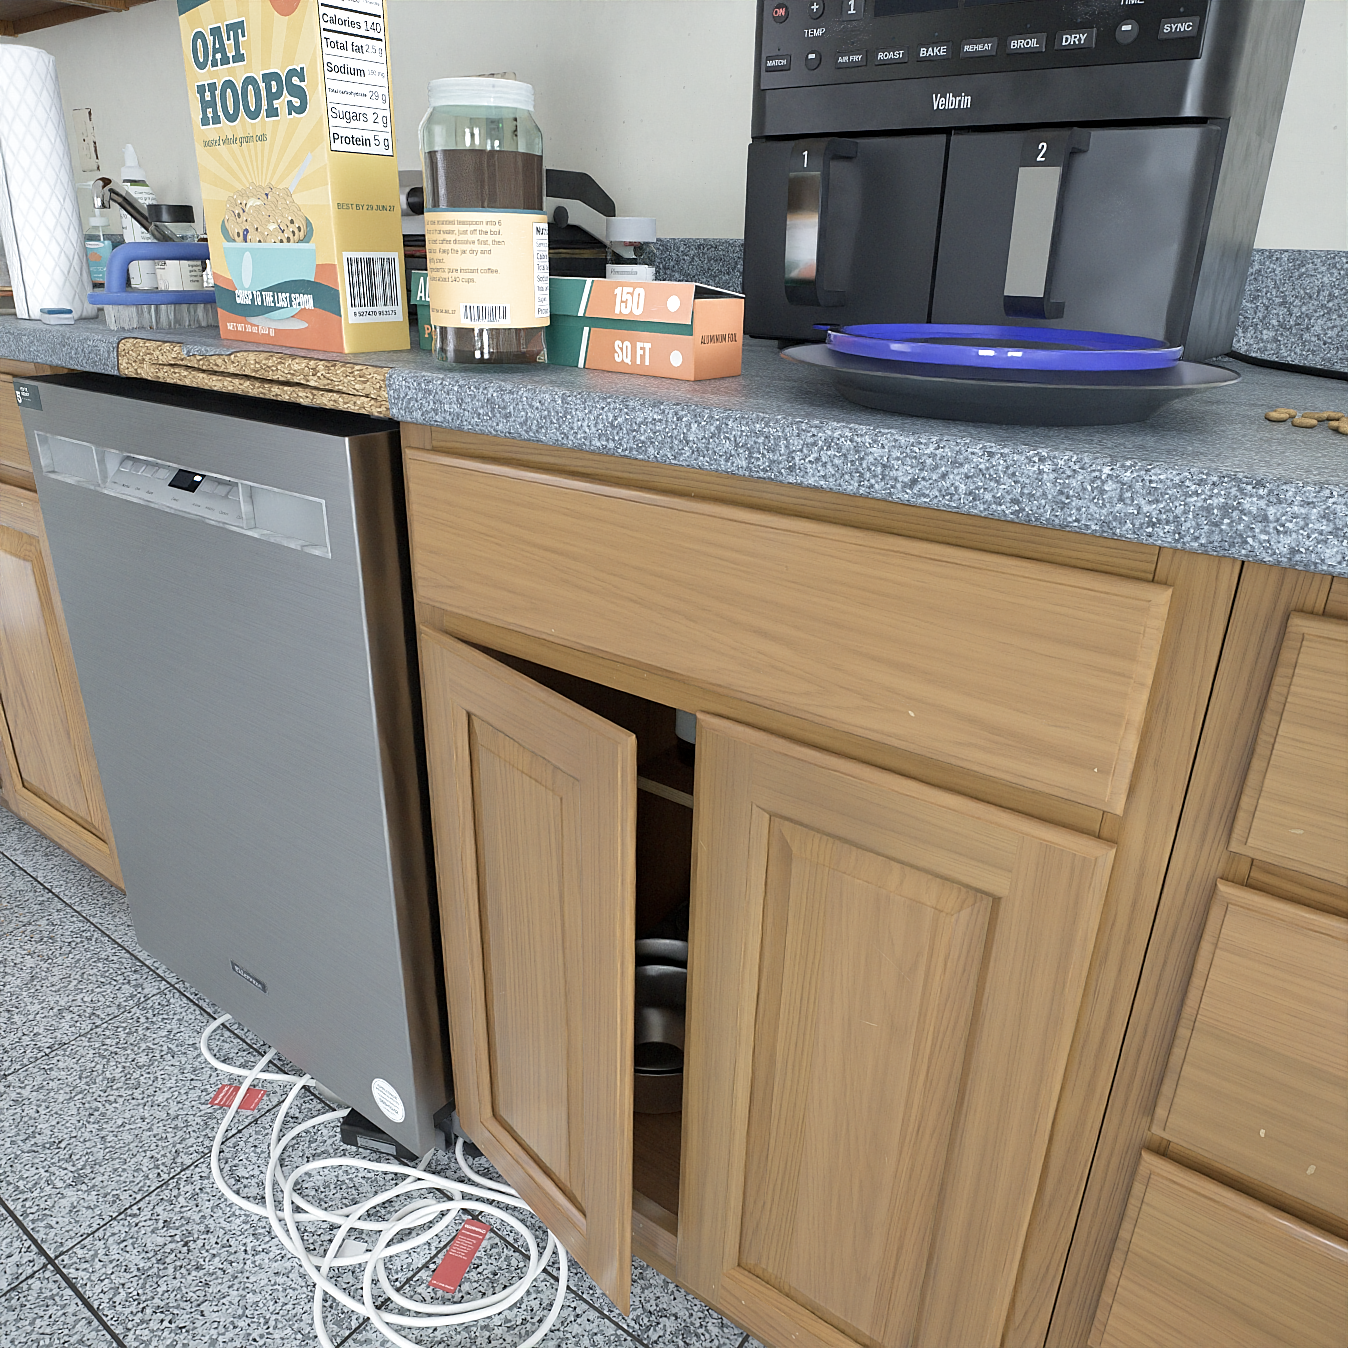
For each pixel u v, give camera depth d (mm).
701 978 779
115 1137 1216
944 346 591
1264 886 529
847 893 676
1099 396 512
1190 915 557
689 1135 847
